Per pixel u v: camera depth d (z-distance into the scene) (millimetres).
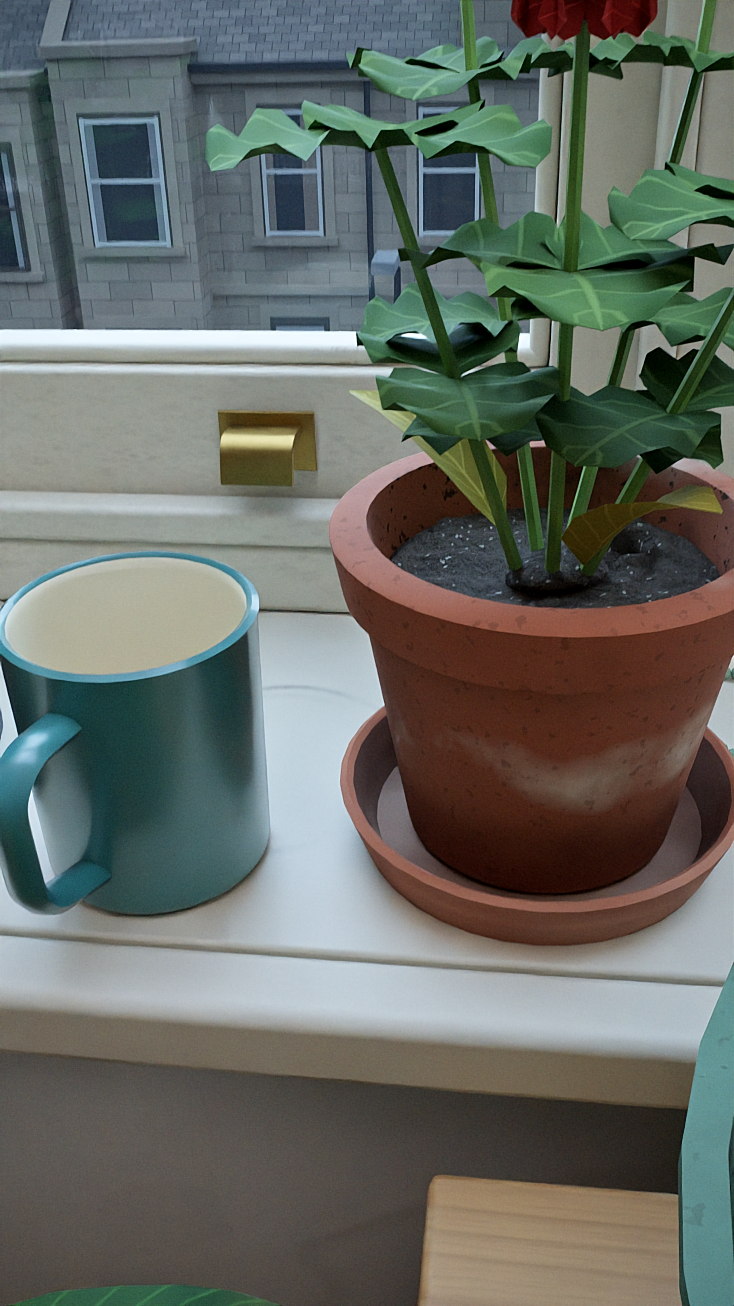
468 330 365
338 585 555
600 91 451
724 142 437
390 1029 353
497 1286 333
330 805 441
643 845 387
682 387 320
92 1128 443
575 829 367
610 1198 356
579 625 311
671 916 387
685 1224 172
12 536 560
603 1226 348
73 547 561
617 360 366
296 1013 357
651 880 395
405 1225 451
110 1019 364
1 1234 489
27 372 540
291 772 459
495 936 379
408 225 310
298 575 554
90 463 560
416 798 396
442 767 369
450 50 379
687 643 318
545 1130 412
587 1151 416
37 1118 444
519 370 329
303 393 529
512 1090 359
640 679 322
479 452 348
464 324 348
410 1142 425
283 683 514
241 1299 309
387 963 378
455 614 318
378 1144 427
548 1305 328
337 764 463
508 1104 407
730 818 394
